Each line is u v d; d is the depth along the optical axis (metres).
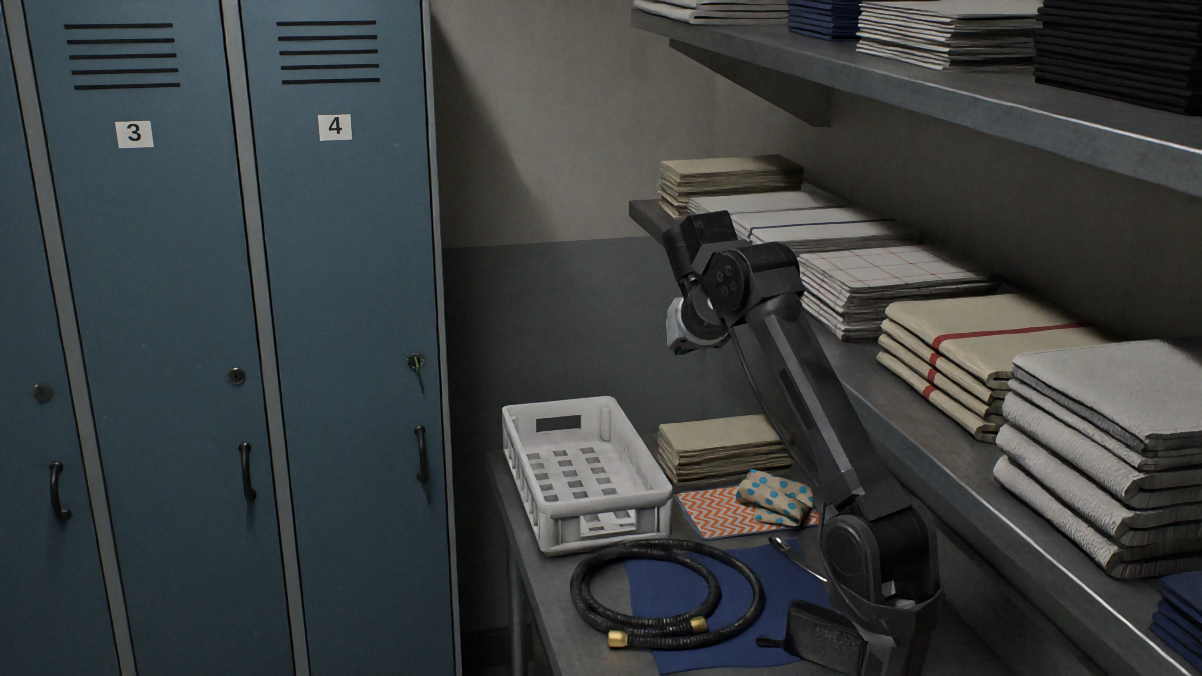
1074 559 0.876
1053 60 0.962
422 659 2.138
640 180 2.556
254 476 1.926
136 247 1.748
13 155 1.659
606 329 2.662
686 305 1.131
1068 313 1.212
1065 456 0.879
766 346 1.037
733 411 2.585
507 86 2.407
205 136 1.717
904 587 0.994
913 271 1.367
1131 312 1.258
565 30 2.397
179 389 1.842
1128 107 0.861
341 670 2.102
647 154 2.539
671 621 1.584
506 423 2.034
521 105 2.429
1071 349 0.955
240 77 1.701
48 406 1.798
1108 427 0.836
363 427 1.946
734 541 1.823
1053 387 0.893
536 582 1.705
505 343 2.609
